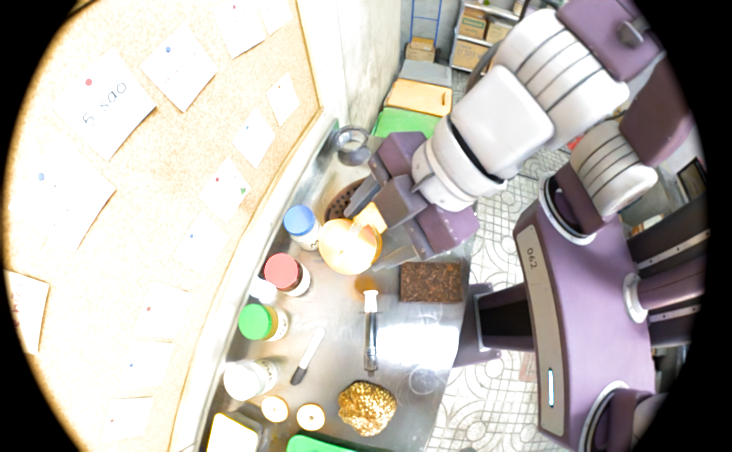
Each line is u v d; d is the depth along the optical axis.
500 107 0.095
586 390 0.149
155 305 0.206
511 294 0.651
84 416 0.077
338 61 0.553
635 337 0.156
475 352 0.830
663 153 0.088
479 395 0.909
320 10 0.372
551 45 0.060
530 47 0.068
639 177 0.124
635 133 0.118
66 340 0.085
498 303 0.733
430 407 0.346
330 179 0.607
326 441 0.326
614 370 0.147
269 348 0.422
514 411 0.823
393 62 1.280
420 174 0.156
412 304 0.447
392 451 0.308
